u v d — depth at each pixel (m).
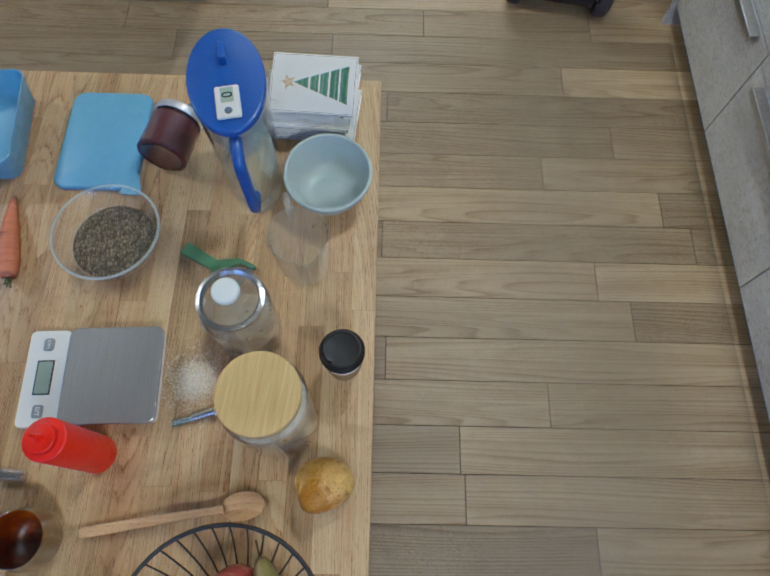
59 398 0.893
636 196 2.116
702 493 1.741
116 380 0.896
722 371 1.881
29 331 0.948
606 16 2.435
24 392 0.895
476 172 2.139
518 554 1.668
